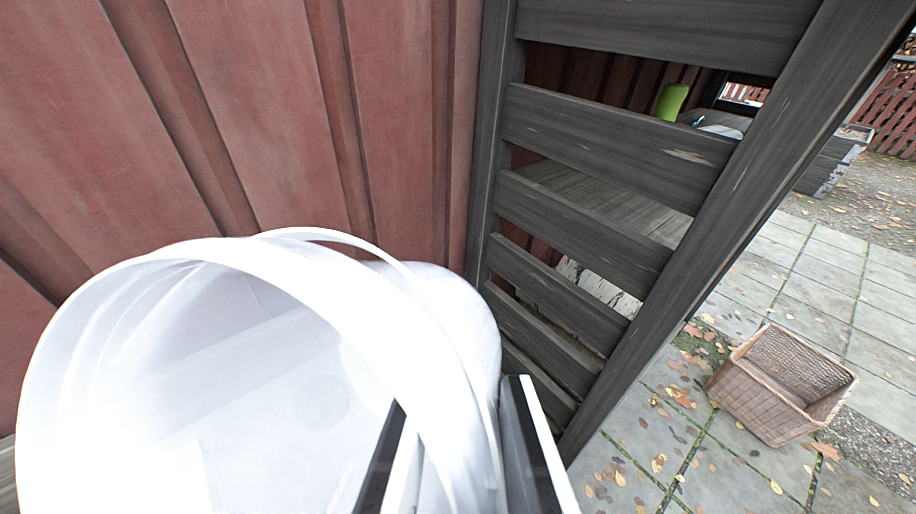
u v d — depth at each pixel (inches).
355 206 21.12
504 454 3.61
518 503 2.70
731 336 68.86
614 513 43.53
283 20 13.34
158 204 13.78
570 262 38.57
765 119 11.20
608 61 30.80
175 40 12.13
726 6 11.38
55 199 11.71
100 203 12.57
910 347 68.78
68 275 13.59
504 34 18.05
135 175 12.82
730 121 44.57
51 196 11.61
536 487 2.44
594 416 24.61
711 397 57.43
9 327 12.68
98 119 11.40
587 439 26.42
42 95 10.33
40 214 11.66
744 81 46.17
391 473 2.54
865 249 98.68
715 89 48.46
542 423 3.16
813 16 9.97
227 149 14.43
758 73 11.41
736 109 48.01
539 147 20.01
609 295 35.51
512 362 32.54
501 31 18.10
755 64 11.38
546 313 32.87
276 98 14.61
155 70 12.20
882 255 96.57
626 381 20.78
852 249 98.29
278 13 13.12
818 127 10.30
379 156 19.56
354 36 15.35
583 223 19.63
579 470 47.46
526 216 23.18
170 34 11.97
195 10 11.59
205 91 12.91
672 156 14.53
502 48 18.50
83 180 11.94
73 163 11.55
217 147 14.71
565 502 2.32
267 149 15.44
